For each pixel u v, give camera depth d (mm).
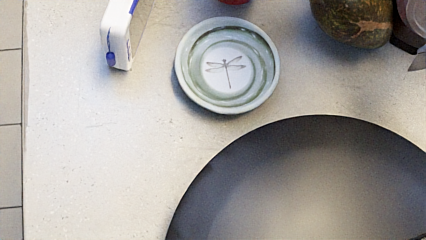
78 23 509
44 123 473
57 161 463
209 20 497
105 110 483
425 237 393
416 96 518
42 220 445
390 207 424
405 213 424
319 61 520
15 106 1306
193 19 522
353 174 432
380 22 477
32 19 506
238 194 421
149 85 495
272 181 425
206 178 430
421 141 503
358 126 458
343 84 515
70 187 457
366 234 411
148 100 490
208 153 479
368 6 462
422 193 435
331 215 415
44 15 509
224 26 504
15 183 1244
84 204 453
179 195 464
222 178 428
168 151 476
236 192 421
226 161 435
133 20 447
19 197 1234
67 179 459
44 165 461
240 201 418
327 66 519
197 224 414
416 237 410
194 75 491
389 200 426
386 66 526
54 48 498
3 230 1205
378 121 505
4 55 1348
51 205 450
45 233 442
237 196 420
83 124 476
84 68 494
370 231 413
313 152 438
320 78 514
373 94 514
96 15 514
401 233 416
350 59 525
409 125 507
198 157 477
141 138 477
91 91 487
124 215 453
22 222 1216
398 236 415
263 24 528
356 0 459
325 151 439
